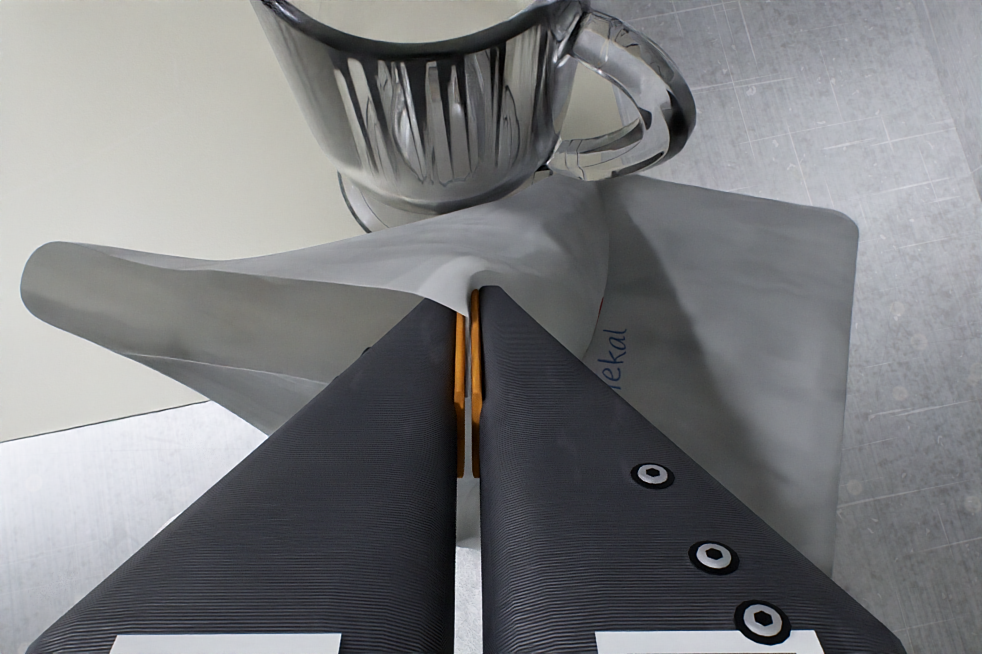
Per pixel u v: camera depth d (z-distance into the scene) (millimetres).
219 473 276
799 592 73
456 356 115
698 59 305
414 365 111
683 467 90
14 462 277
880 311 286
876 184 295
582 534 80
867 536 272
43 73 303
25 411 279
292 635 68
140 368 282
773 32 307
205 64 303
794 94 302
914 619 267
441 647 72
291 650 67
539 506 84
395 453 92
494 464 93
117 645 67
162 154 297
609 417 99
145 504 274
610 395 104
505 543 81
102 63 303
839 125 300
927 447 277
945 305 287
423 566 78
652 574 75
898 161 297
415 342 117
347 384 106
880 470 276
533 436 95
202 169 295
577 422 98
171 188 294
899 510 273
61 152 297
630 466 90
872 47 306
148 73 303
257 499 84
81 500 274
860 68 304
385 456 91
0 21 307
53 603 268
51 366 282
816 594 73
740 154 298
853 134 299
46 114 300
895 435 278
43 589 269
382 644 68
